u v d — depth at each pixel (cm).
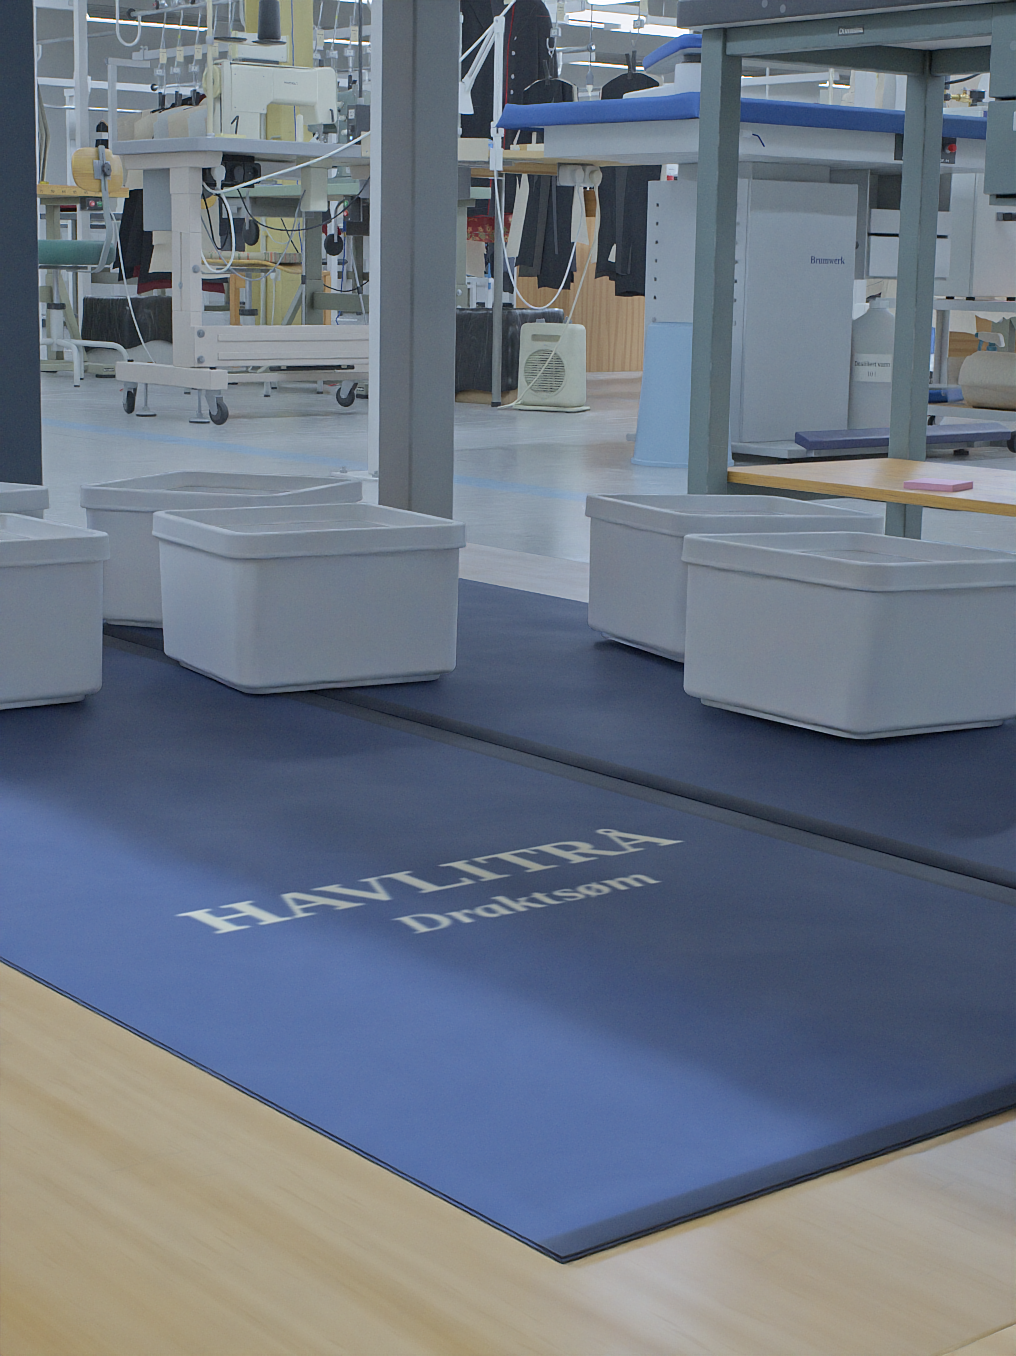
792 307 611.2
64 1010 59.8
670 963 63.9
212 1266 44.9
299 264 866.1
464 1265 45.1
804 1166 49.8
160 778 85.3
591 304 1069.7
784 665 94.2
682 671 109.6
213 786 84.1
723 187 342.5
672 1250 46.0
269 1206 47.8
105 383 909.2
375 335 533.6
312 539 100.2
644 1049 56.8
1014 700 97.2
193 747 90.7
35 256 153.1
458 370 825.7
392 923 67.2
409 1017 58.9
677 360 579.5
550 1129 51.6
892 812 82.1
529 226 958.4
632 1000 60.6
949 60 363.8
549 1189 48.3
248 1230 46.6
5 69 149.7
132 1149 50.7
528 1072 55.1
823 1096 53.9
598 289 1071.0
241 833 77.4
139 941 65.1
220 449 610.9
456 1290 44.0
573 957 64.3
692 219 613.1
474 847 76.1
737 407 607.0
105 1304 43.2
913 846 77.3
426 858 74.6
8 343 152.8
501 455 608.4
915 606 92.0
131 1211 47.4
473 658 112.1
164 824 78.4
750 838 78.0
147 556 117.8
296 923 67.0
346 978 62.0
